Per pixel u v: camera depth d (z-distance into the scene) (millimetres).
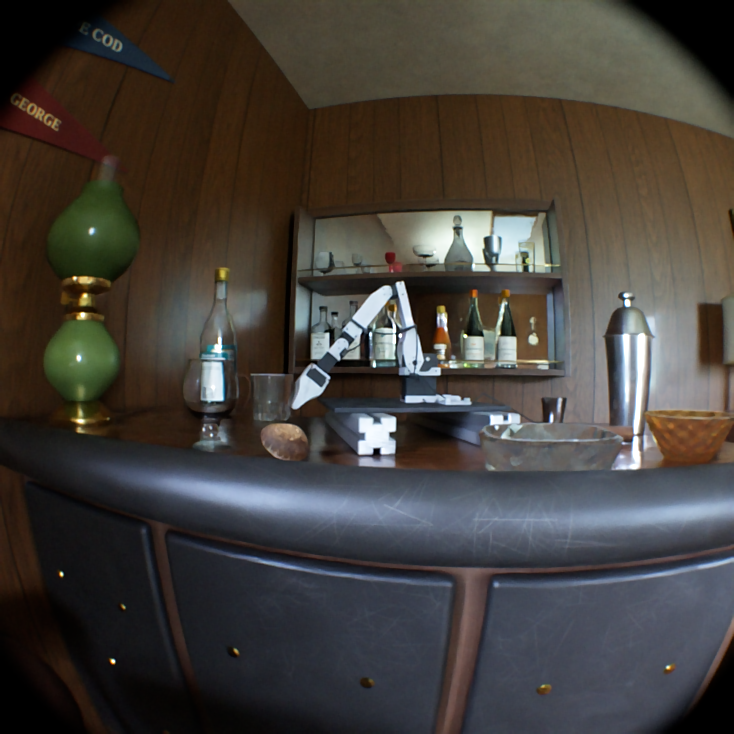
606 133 1462
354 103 1738
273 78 1385
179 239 1002
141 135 775
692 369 1406
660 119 1375
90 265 533
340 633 374
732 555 279
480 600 364
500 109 1579
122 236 554
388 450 446
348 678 373
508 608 336
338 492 263
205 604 412
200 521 283
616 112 1438
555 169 1535
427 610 354
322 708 382
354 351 1618
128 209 580
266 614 393
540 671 326
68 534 473
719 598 277
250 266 1402
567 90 1424
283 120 1535
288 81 1524
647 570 308
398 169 1695
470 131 1616
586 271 1521
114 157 703
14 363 530
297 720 390
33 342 574
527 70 1344
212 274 1176
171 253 976
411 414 768
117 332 808
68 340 519
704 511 200
